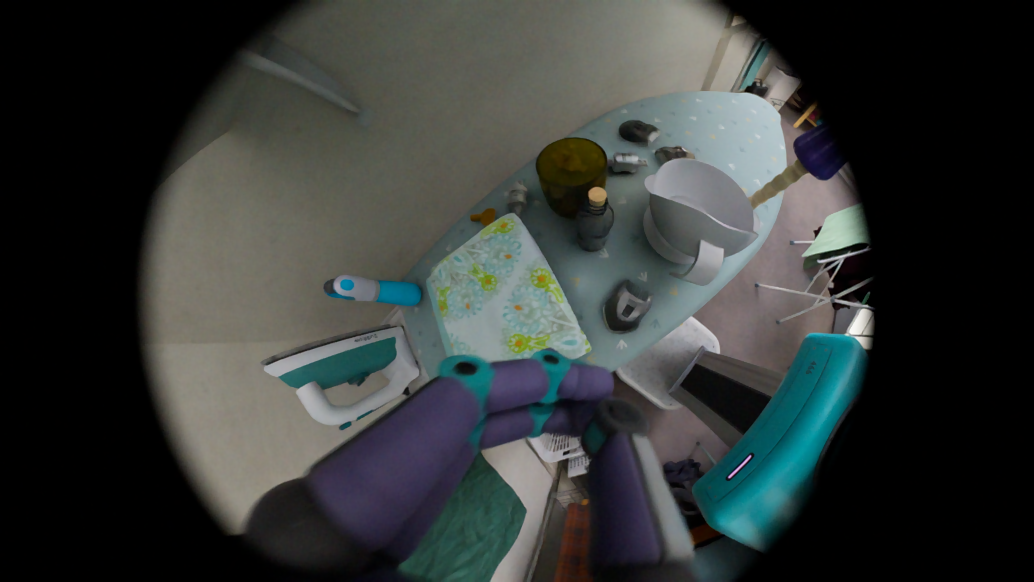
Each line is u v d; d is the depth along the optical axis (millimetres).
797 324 363
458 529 255
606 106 222
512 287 212
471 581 144
